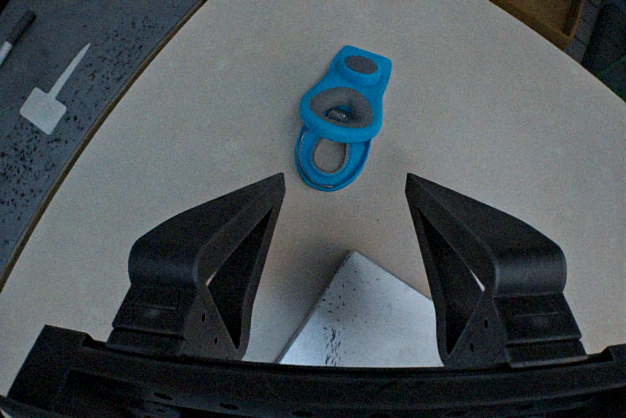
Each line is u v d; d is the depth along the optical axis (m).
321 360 0.183
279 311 0.204
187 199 0.215
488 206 0.098
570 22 0.626
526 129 0.225
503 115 0.227
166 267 0.076
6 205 0.258
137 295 0.076
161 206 0.214
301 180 0.217
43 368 0.061
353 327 0.187
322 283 0.207
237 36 0.234
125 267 0.207
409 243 0.212
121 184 0.216
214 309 0.086
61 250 0.208
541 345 0.061
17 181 0.261
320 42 0.234
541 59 0.236
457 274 0.110
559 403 0.056
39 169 0.264
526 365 0.059
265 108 0.225
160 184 0.216
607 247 0.212
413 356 0.184
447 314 0.102
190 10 0.292
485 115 0.226
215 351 0.086
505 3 0.624
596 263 0.210
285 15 0.238
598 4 0.679
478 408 0.056
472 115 0.226
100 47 0.284
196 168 0.218
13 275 0.205
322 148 0.221
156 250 0.077
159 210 0.214
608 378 0.054
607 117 0.229
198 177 0.217
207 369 0.063
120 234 0.211
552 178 0.220
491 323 0.070
